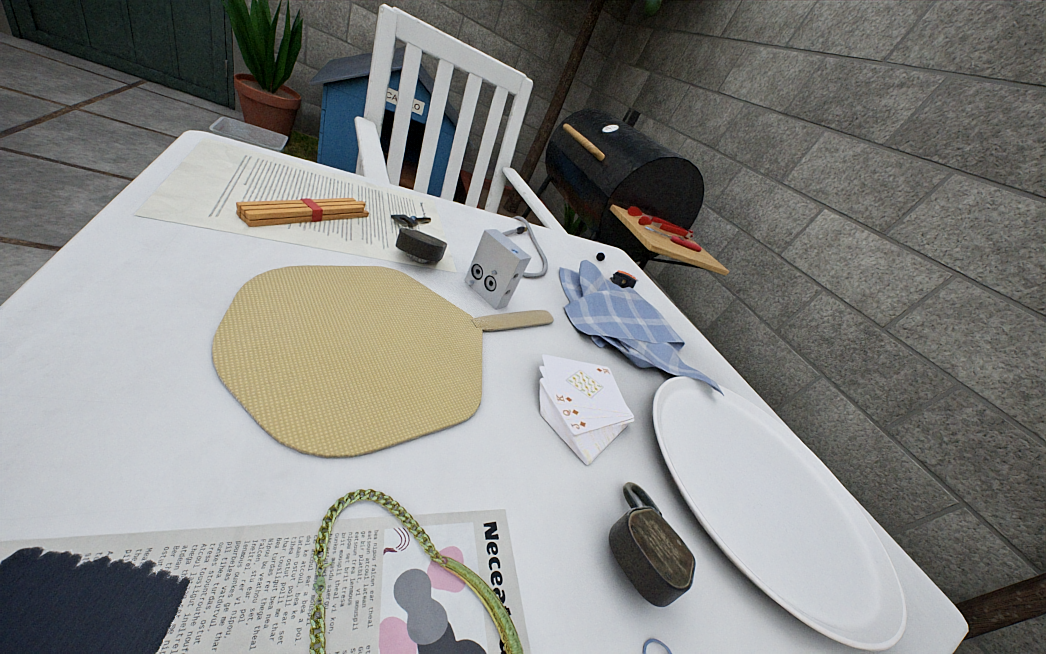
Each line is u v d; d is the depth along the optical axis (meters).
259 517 0.191
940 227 0.950
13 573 0.144
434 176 2.066
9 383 0.190
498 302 0.426
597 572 0.243
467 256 0.502
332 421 0.241
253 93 1.833
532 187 2.995
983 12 0.940
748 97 1.500
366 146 0.771
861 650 0.283
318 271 0.346
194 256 0.304
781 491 0.377
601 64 2.513
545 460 0.295
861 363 1.052
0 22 1.745
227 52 2.008
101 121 1.562
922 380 0.938
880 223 1.061
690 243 1.105
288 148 2.104
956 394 0.884
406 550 0.207
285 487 0.206
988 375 0.845
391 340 0.318
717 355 0.603
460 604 0.198
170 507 0.179
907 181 1.022
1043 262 0.801
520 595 0.214
